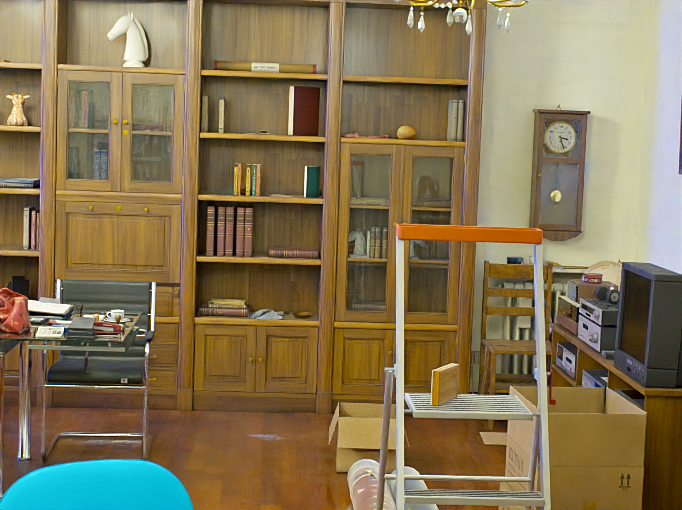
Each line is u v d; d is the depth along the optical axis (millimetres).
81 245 7640
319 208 8016
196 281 7782
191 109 7579
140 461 2852
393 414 6795
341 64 7601
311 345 7759
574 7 7994
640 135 8089
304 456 6772
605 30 8017
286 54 7917
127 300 6909
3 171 7899
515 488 5322
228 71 7581
